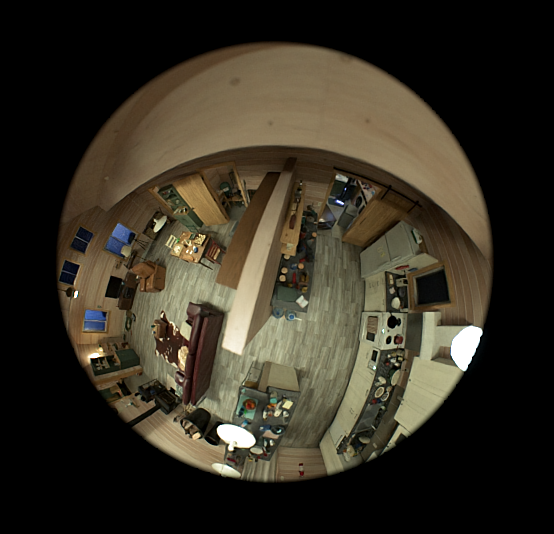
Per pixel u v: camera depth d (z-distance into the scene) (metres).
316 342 2.179
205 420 1.055
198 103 0.177
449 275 0.578
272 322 2.437
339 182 3.179
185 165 1.633
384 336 1.317
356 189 3.252
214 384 1.799
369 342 1.611
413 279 1.387
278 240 1.215
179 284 2.913
